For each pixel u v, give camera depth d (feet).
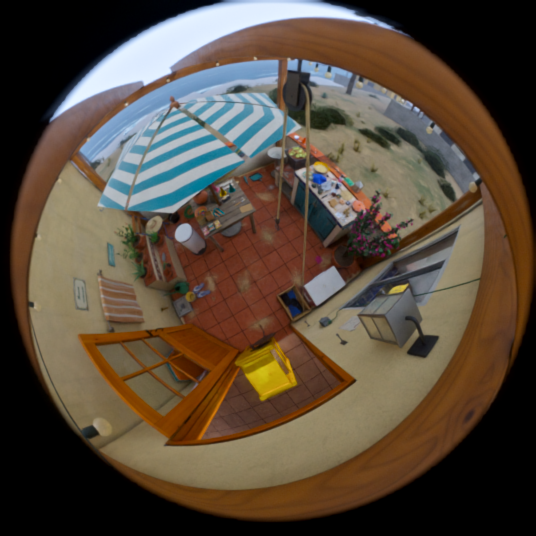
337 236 8.088
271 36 0.235
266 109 3.034
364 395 1.046
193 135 2.371
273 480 0.359
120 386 1.382
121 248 5.346
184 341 5.339
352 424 0.760
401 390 0.767
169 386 2.445
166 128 2.251
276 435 1.031
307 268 8.807
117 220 5.566
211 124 2.481
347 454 0.445
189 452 0.799
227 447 0.944
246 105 2.891
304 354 7.486
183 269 8.710
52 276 1.205
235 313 8.087
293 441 0.855
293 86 0.558
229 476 0.422
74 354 1.124
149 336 3.983
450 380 0.275
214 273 8.675
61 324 1.106
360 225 5.014
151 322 5.305
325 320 4.146
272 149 8.951
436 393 0.294
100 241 3.930
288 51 0.315
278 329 7.880
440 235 2.998
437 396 0.271
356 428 0.687
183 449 0.852
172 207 2.199
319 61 0.296
